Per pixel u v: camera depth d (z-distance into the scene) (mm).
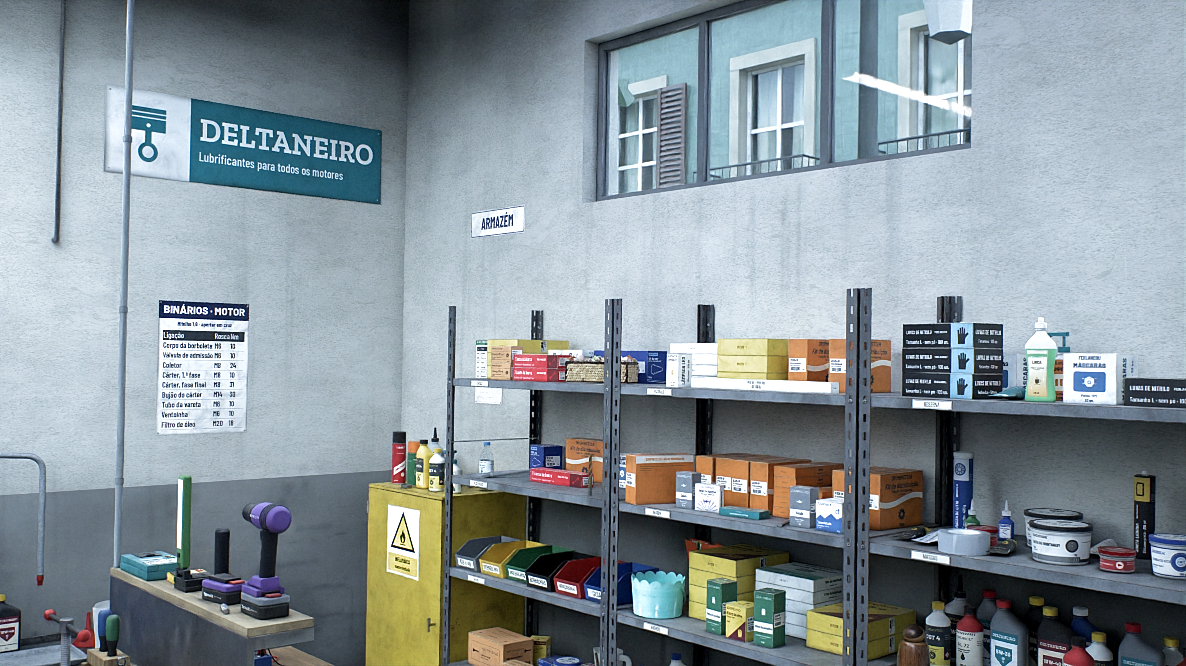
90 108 4713
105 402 4750
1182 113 2912
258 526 2496
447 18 5503
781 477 3489
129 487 4815
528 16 5014
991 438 3290
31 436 4554
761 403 3948
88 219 4706
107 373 4756
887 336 3566
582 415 4669
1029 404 2708
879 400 3028
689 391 3559
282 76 5298
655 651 4313
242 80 5165
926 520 3445
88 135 4707
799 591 3493
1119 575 2609
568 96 4790
